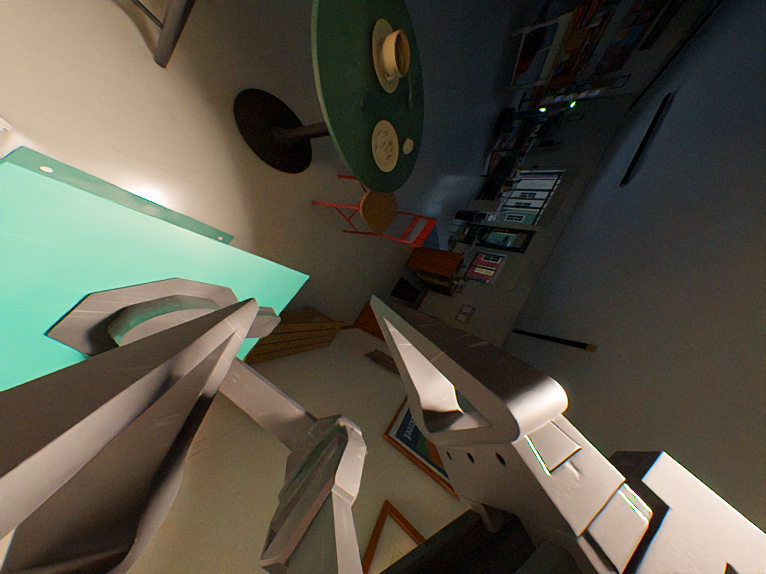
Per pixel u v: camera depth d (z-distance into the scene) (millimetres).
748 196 1368
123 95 557
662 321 1459
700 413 1021
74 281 231
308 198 1197
